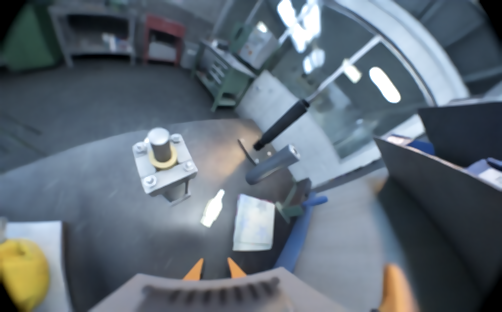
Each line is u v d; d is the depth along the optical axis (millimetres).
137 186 151
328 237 233
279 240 293
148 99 942
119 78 710
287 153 214
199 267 65
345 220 239
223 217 239
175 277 110
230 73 1113
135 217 124
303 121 1307
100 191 95
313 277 152
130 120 714
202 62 2144
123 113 674
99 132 460
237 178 327
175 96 1256
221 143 359
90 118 405
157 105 1002
